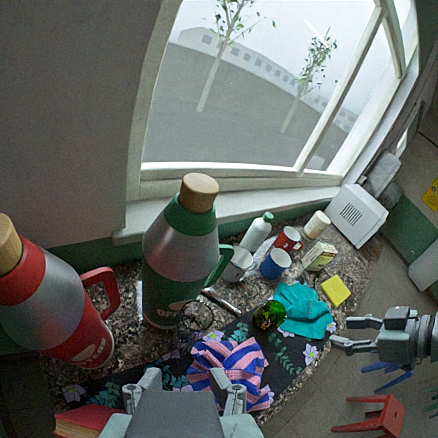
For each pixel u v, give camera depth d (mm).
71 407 184
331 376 1092
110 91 222
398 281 2584
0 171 172
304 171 1031
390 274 2648
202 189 210
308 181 1103
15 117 147
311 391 974
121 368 303
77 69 168
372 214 947
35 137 190
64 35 120
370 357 1286
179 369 350
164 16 225
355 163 1427
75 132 231
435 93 1521
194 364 364
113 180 337
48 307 119
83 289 191
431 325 126
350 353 212
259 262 702
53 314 124
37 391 438
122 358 321
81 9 106
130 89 238
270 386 369
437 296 2530
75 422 96
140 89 320
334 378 1080
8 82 108
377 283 2287
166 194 578
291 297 601
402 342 145
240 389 106
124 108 256
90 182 308
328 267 823
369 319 250
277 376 395
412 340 137
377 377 1105
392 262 3049
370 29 440
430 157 2529
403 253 3340
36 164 216
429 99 1573
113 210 386
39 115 174
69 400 194
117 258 498
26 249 108
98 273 223
